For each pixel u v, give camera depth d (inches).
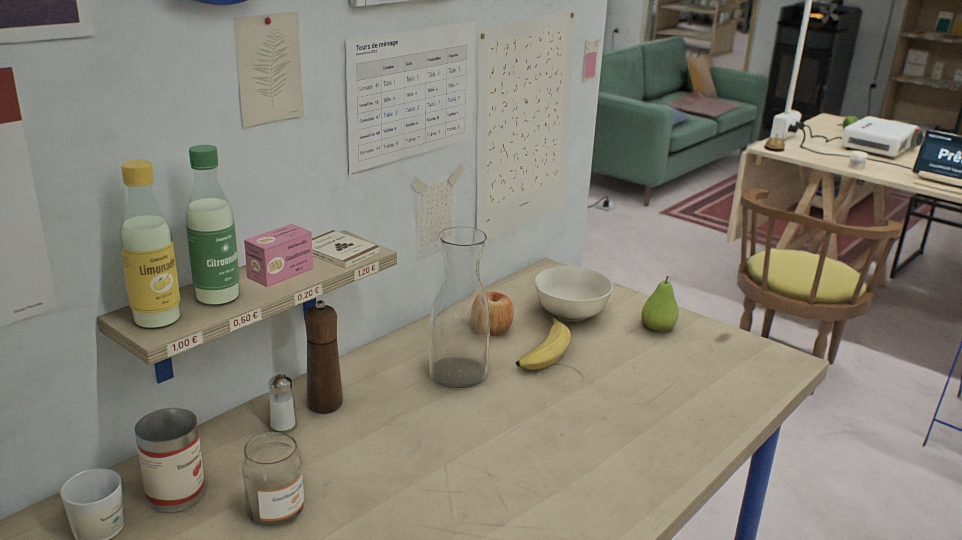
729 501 105.61
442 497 45.11
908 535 101.34
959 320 152.56
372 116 53.79
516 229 70.06
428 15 55.01
